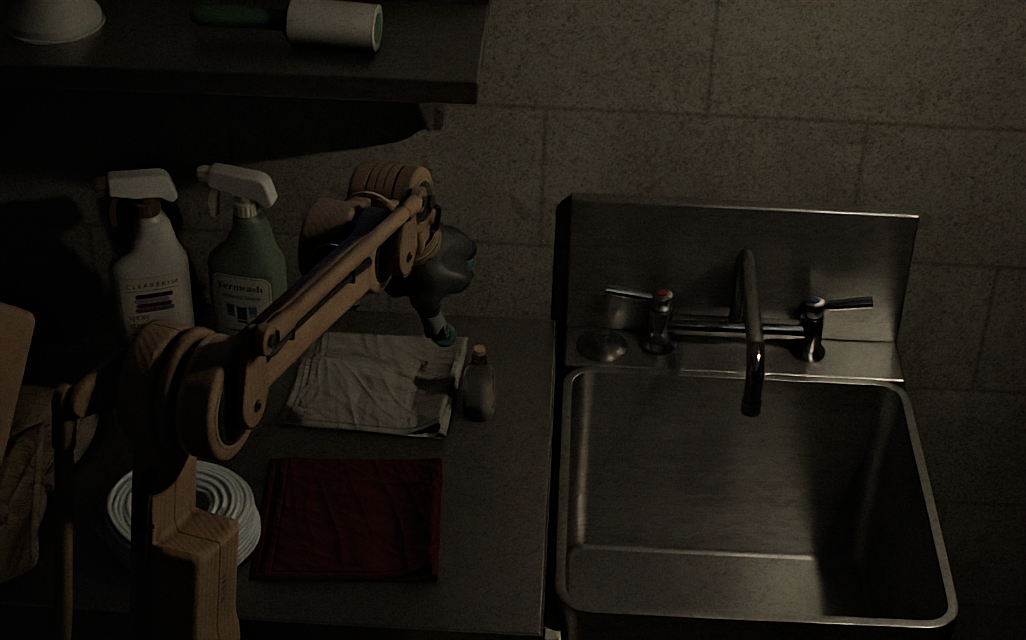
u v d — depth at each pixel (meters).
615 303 2.245
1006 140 2.102
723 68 2.068
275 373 1.429
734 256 2.194
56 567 1.352
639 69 2.075
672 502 2.306
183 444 1.319
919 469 2.038
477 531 1.929
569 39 2.057
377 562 1.876
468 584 1.856
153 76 1.866
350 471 2.001
